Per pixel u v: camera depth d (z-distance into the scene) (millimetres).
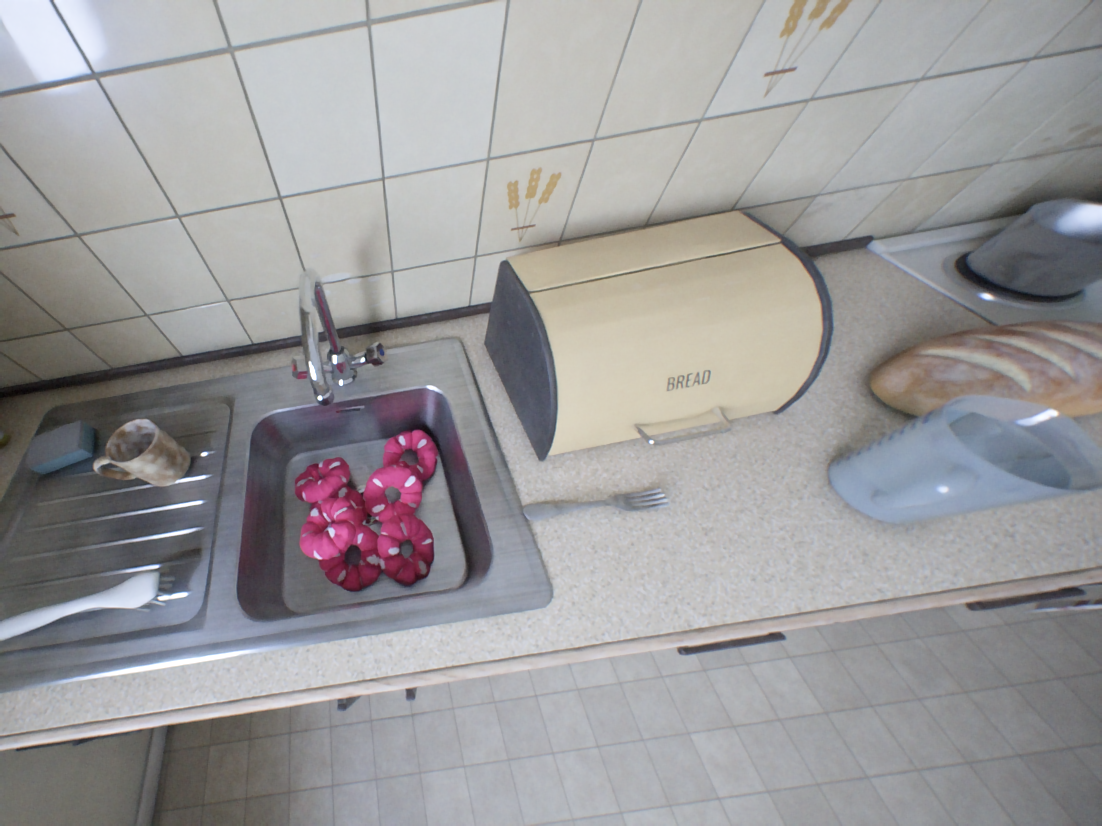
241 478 574
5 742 417
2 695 444
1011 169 614
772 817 859
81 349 677
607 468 518
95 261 542
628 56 422
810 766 897
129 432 555
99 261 543
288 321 686
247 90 403
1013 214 698
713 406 495
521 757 965
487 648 415
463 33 387
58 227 495
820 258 705
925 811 838
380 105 430
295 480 678
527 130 471
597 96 450
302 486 649
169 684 430
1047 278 567
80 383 738
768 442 512
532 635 417
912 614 1038
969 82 492
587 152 504
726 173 555
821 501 462
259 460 637
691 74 444
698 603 416
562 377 456
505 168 507
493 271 651
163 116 412
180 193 480
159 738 1048
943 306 609
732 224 511
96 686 438
